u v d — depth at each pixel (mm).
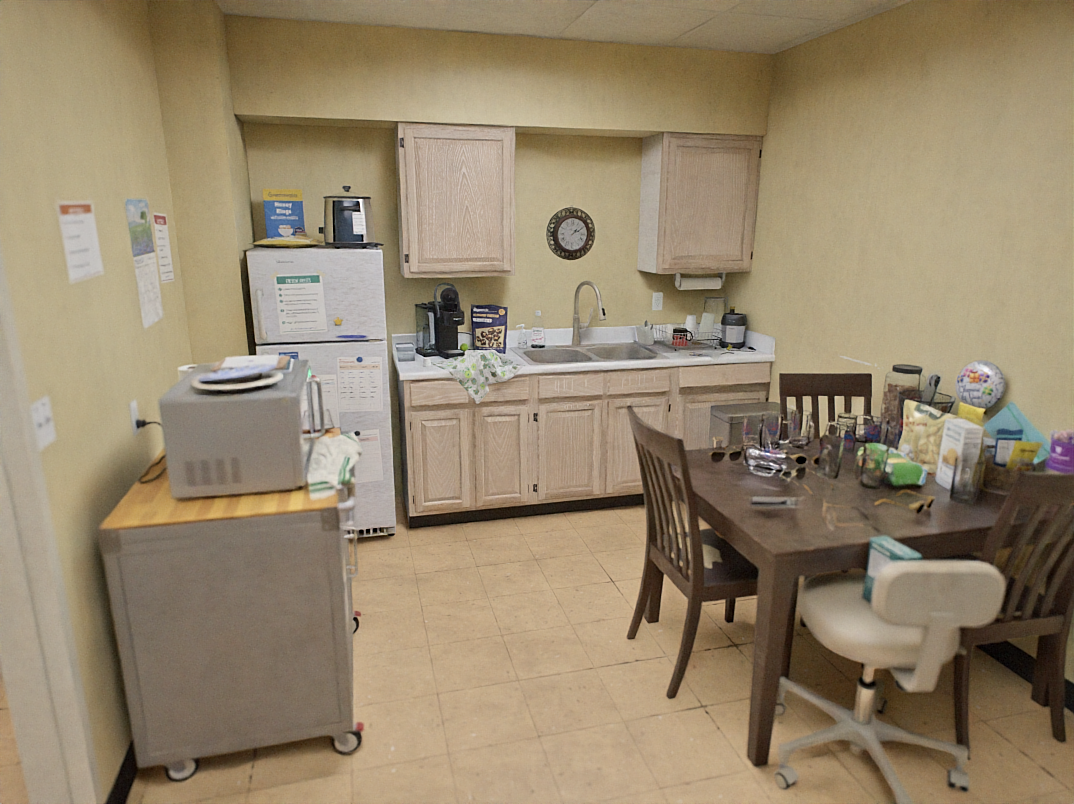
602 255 4360
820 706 2319
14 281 1615
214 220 3170
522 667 2713
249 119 3552
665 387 3999
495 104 3660
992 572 1762
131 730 2196
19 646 1694
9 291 1589
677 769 2218
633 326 4514
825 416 3716
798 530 2161
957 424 2452
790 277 3940
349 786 2145
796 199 3846
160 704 2019
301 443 2058
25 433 1596
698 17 3270
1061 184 2423
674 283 4531
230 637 2022
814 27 3432
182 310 3168
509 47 3608
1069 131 2387
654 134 4072
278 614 2042
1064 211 2419
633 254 4410
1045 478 1976
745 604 3166
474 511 3986
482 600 3185
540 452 3899
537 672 2684
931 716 2464
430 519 3930
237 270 3246
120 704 2115
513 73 3644
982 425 2420
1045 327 2508
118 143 2421
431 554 3616
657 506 2664
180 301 3142
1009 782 2180
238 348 3332
